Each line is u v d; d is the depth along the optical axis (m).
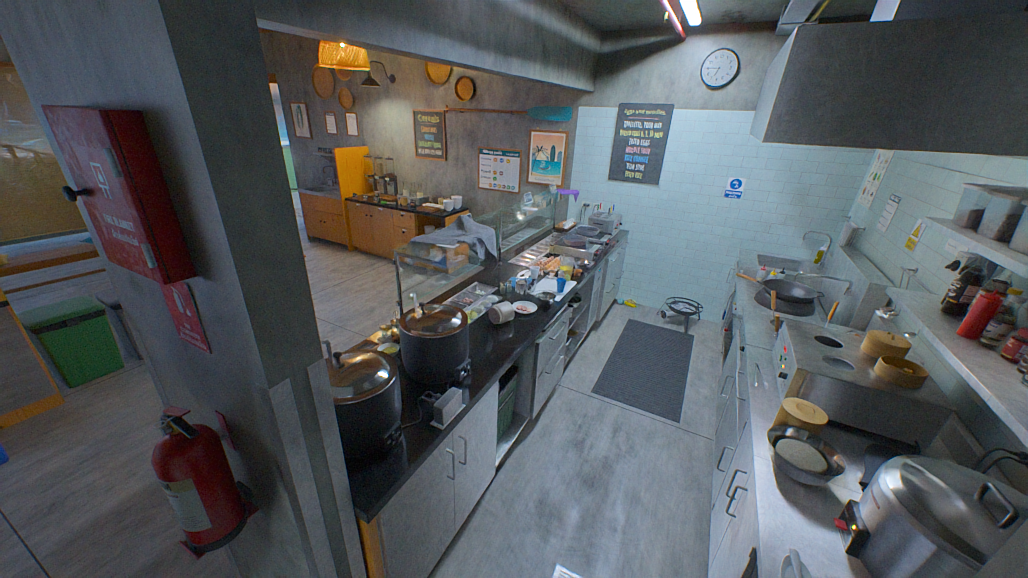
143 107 0.723
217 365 1.004
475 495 2.104
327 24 1.412
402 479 1.399
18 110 5.464
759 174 3.740
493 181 5.135
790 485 1.423
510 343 2.217
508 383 2.361
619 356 3.713
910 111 1.627
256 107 0.745
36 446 2.546
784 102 1.803
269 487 1.148
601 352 3.772
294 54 6.017
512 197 5.094
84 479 2.339
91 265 5.239
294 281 0.900
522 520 2.192
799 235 3.761
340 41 1.577
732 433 2.081
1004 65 1.475
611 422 2.916
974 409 1.587
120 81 0.729
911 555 1.023
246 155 0.749
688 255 4.307
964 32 1.491
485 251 2.591
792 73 1.756
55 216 5.985
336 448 1.146
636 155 4.185
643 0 2.868
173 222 0.811
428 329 1.756
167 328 1.080
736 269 3.893
